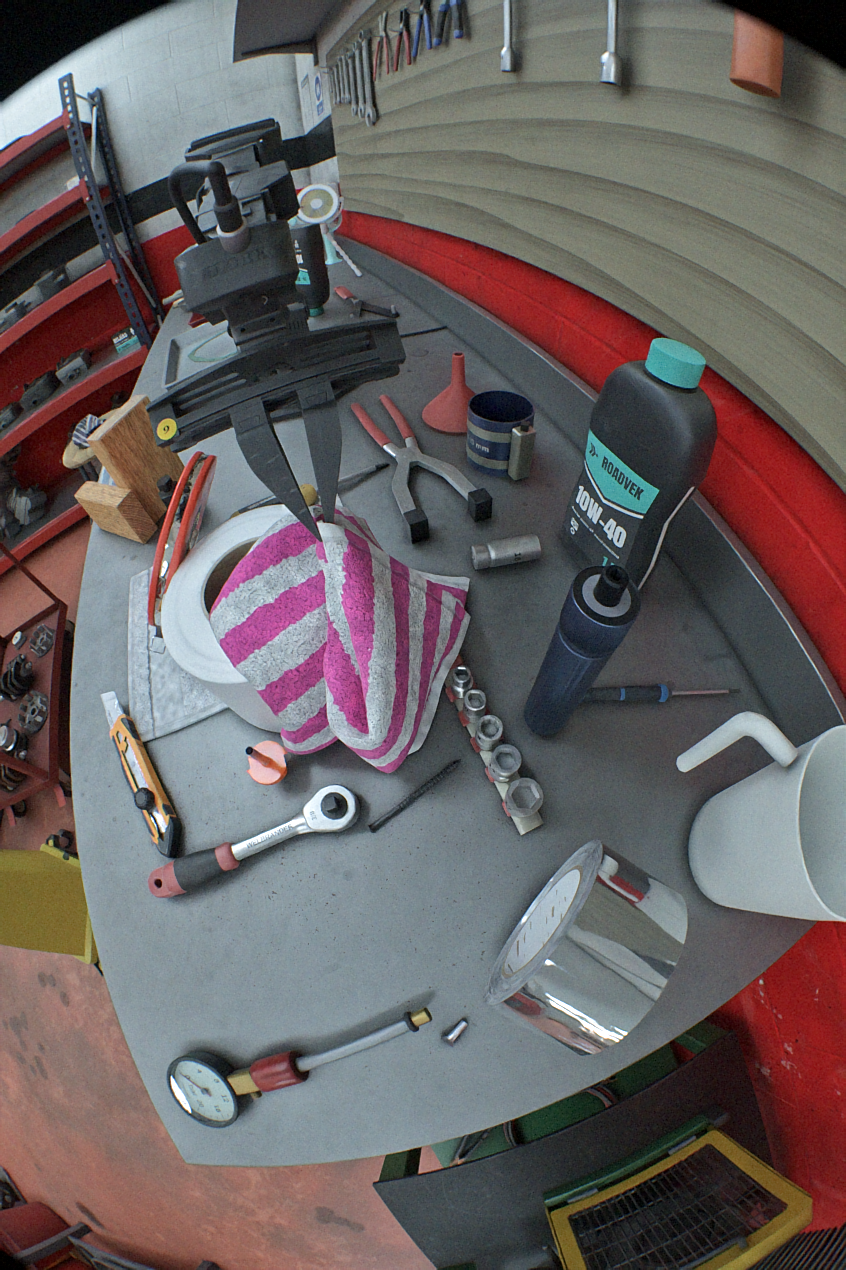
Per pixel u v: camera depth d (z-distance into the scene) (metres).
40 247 0.643
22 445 1.431
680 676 0.364
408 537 0.435
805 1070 0.311
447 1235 0.309
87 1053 0.750
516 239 0.375
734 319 0.212
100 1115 0.632
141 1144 0.611
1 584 1.624
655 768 0.330
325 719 0.294
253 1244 0.450
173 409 0.182
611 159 0.185
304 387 0.197
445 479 0.473
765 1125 0.383
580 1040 0.169
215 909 0.287
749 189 0.115
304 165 0.971
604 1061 0.232
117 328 1.281
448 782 0.331
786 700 0.320
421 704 0.306
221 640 0.244
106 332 1.262
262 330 0.163
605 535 0.350
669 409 0.227
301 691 0.265
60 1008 0.808
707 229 0.173
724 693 0.356
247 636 0.245
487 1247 0.289
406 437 0.493
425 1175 0.382
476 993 0.263
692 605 0.396
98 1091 0.684
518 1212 0.334
